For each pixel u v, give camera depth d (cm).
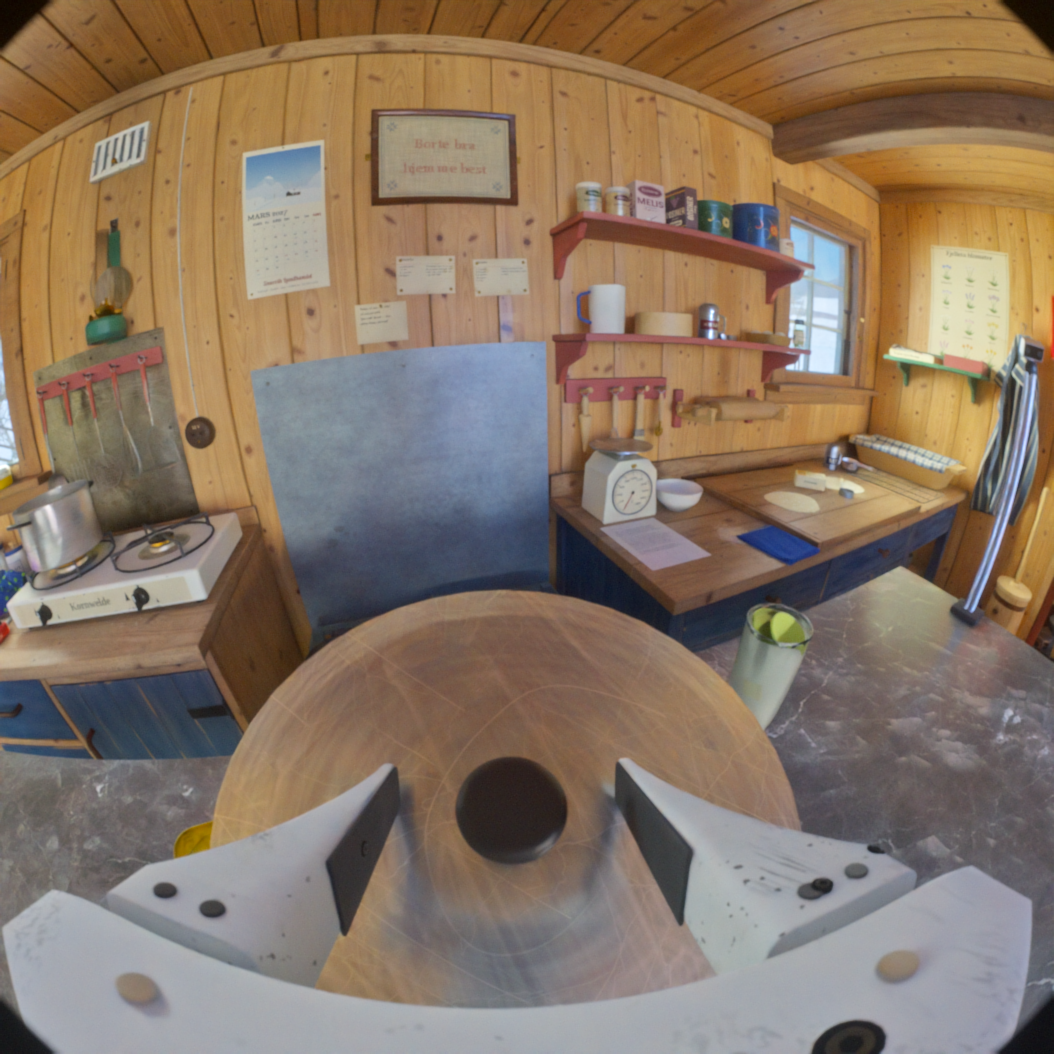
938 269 120.2
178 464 92.1
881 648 51.0
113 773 32.6
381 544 118.2
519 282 106.2
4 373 59.3
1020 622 109.8
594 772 12.7
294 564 111.2
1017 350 94.8
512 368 112.2
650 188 95.4
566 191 99.7
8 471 66.5
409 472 113.4
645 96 92.1
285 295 88.3
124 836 25.9
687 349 131.0
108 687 56.0
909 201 117.7
